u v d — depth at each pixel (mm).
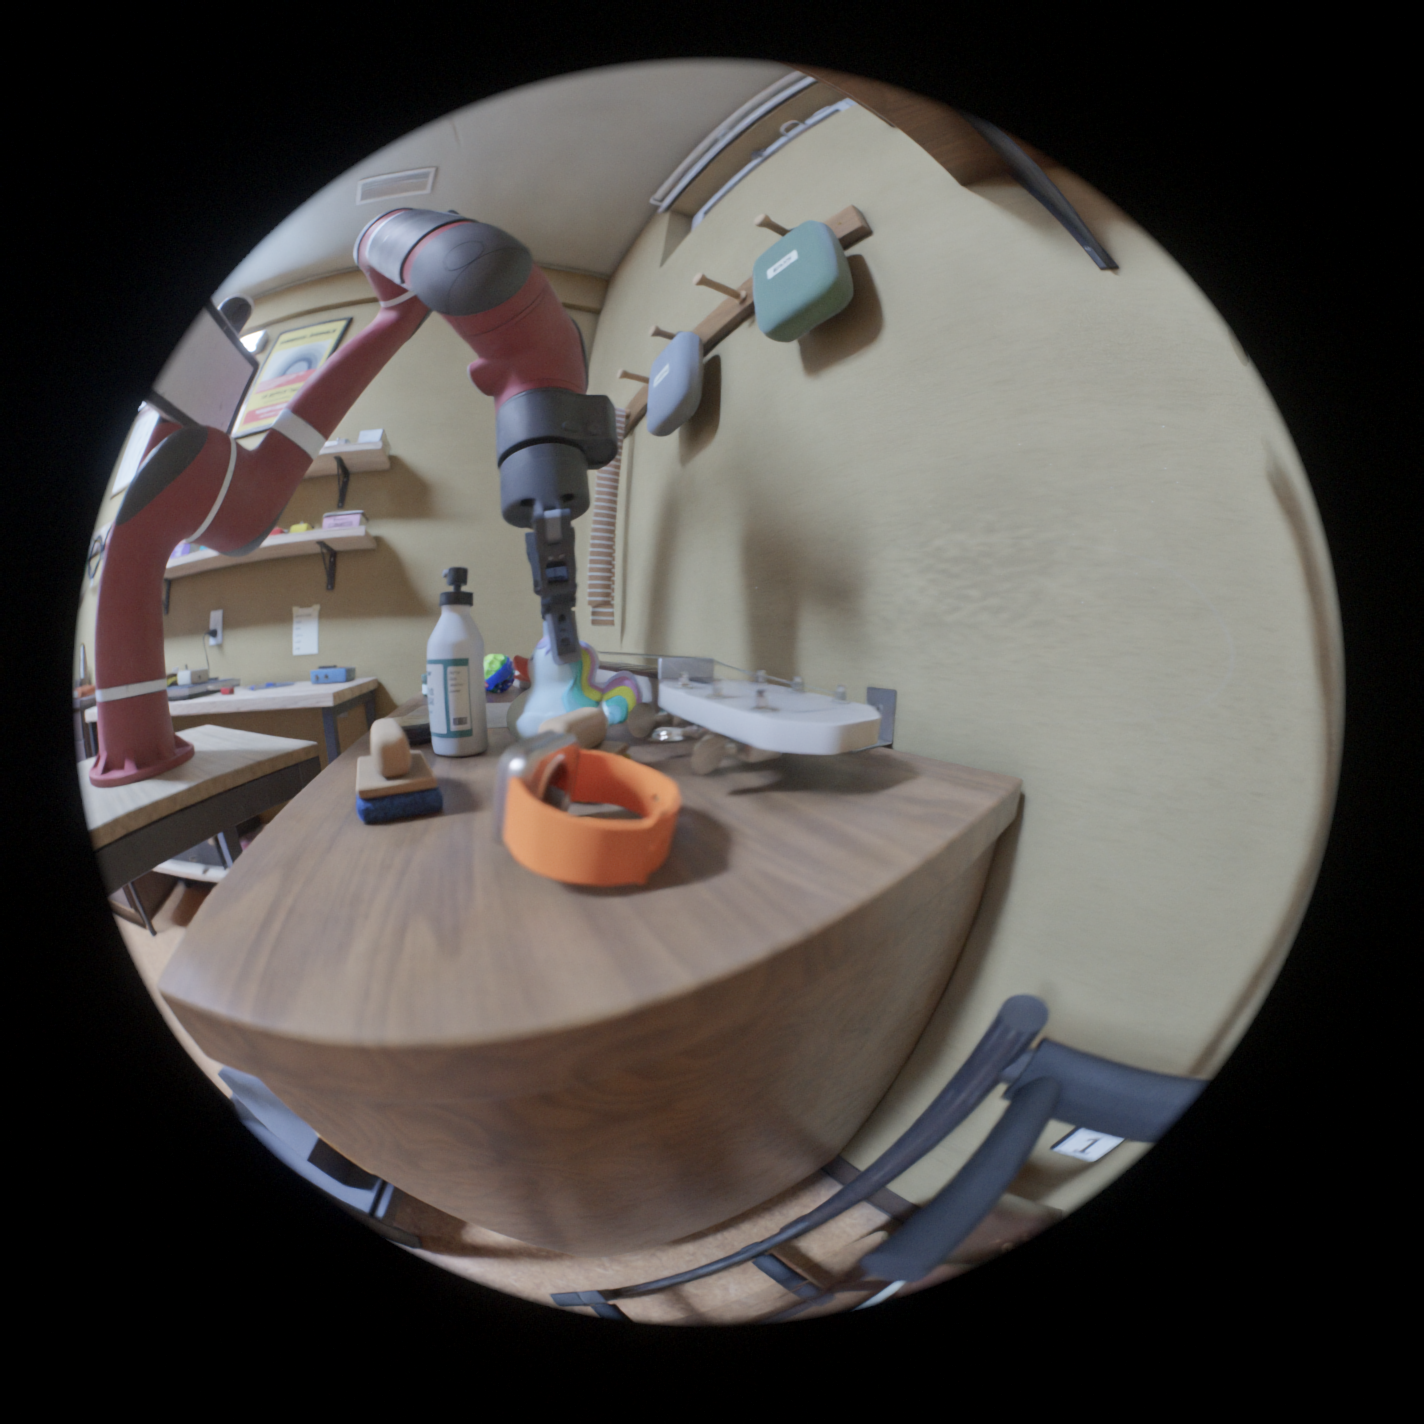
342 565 887
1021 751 222
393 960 65
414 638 1065
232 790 177
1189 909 87
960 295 178
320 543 740
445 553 1085
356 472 849
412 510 996
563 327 229
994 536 227
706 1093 101
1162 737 130
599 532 761
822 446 356
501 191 426
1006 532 219
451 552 1096
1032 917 198
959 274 167
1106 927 144
